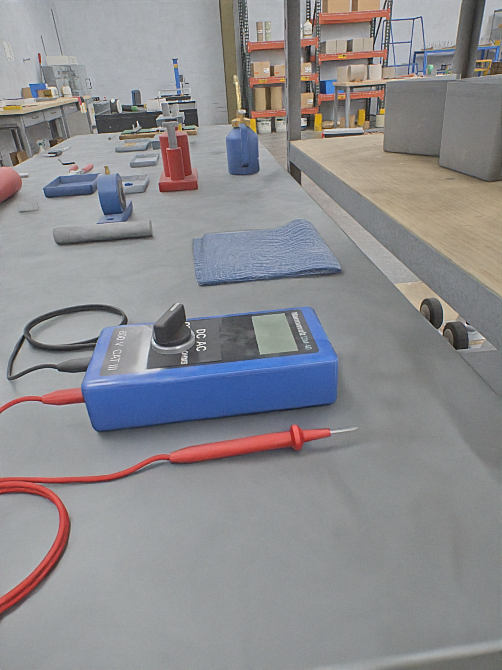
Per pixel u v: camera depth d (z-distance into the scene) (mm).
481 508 244
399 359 370
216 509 253
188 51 9048
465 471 266
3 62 5913
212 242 628
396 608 202
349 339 401
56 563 230
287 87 1079
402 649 188
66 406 341
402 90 863
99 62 8972
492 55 9709
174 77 9234
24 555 235
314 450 287
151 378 295
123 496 264
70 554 234
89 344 409
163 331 305
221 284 521
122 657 192
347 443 291
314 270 536
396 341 394
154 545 236
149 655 192
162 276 552
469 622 196
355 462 277
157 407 305
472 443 285
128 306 484
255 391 308
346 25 9141
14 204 927
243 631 197
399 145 910
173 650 193
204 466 281
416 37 9383
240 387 305
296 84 1104
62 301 505
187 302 485
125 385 294
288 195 868
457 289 413
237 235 648
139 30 8796
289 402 315
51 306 495
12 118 4462
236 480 270
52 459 294
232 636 196
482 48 9105
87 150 1582
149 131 1817
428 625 196
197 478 273
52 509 259
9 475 284
